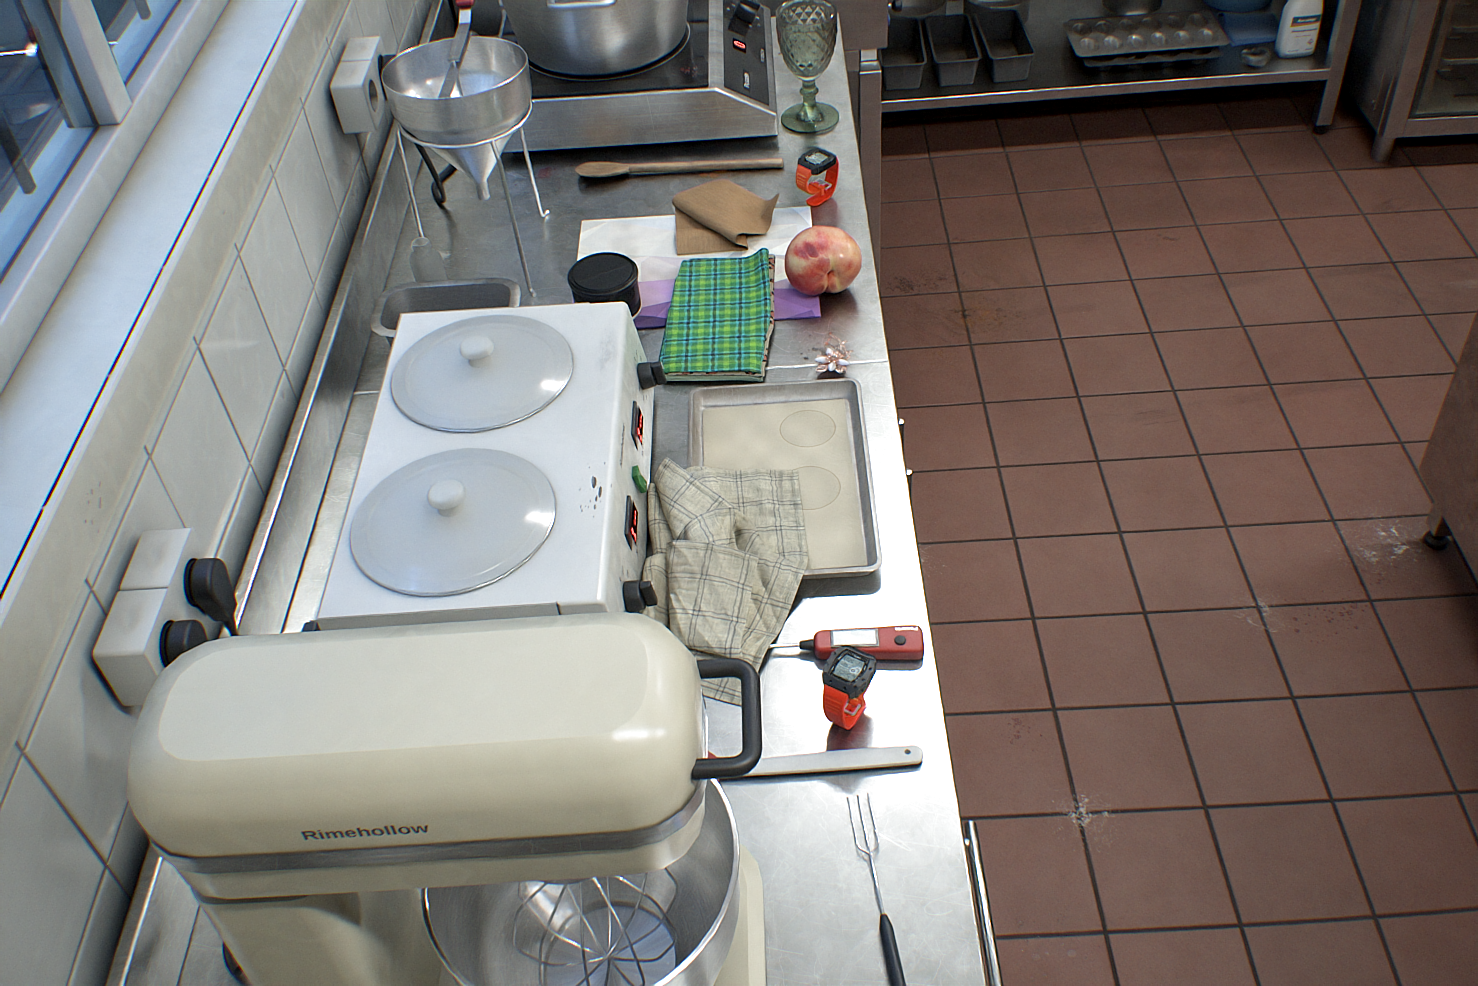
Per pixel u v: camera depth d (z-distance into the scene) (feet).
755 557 4.347
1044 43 11.917
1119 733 7.444
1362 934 6.536
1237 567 8.252
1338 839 6.909
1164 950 6.545
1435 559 8.204
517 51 5.469
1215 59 11.515
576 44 6.244
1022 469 8.978
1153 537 8.470
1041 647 7.901
